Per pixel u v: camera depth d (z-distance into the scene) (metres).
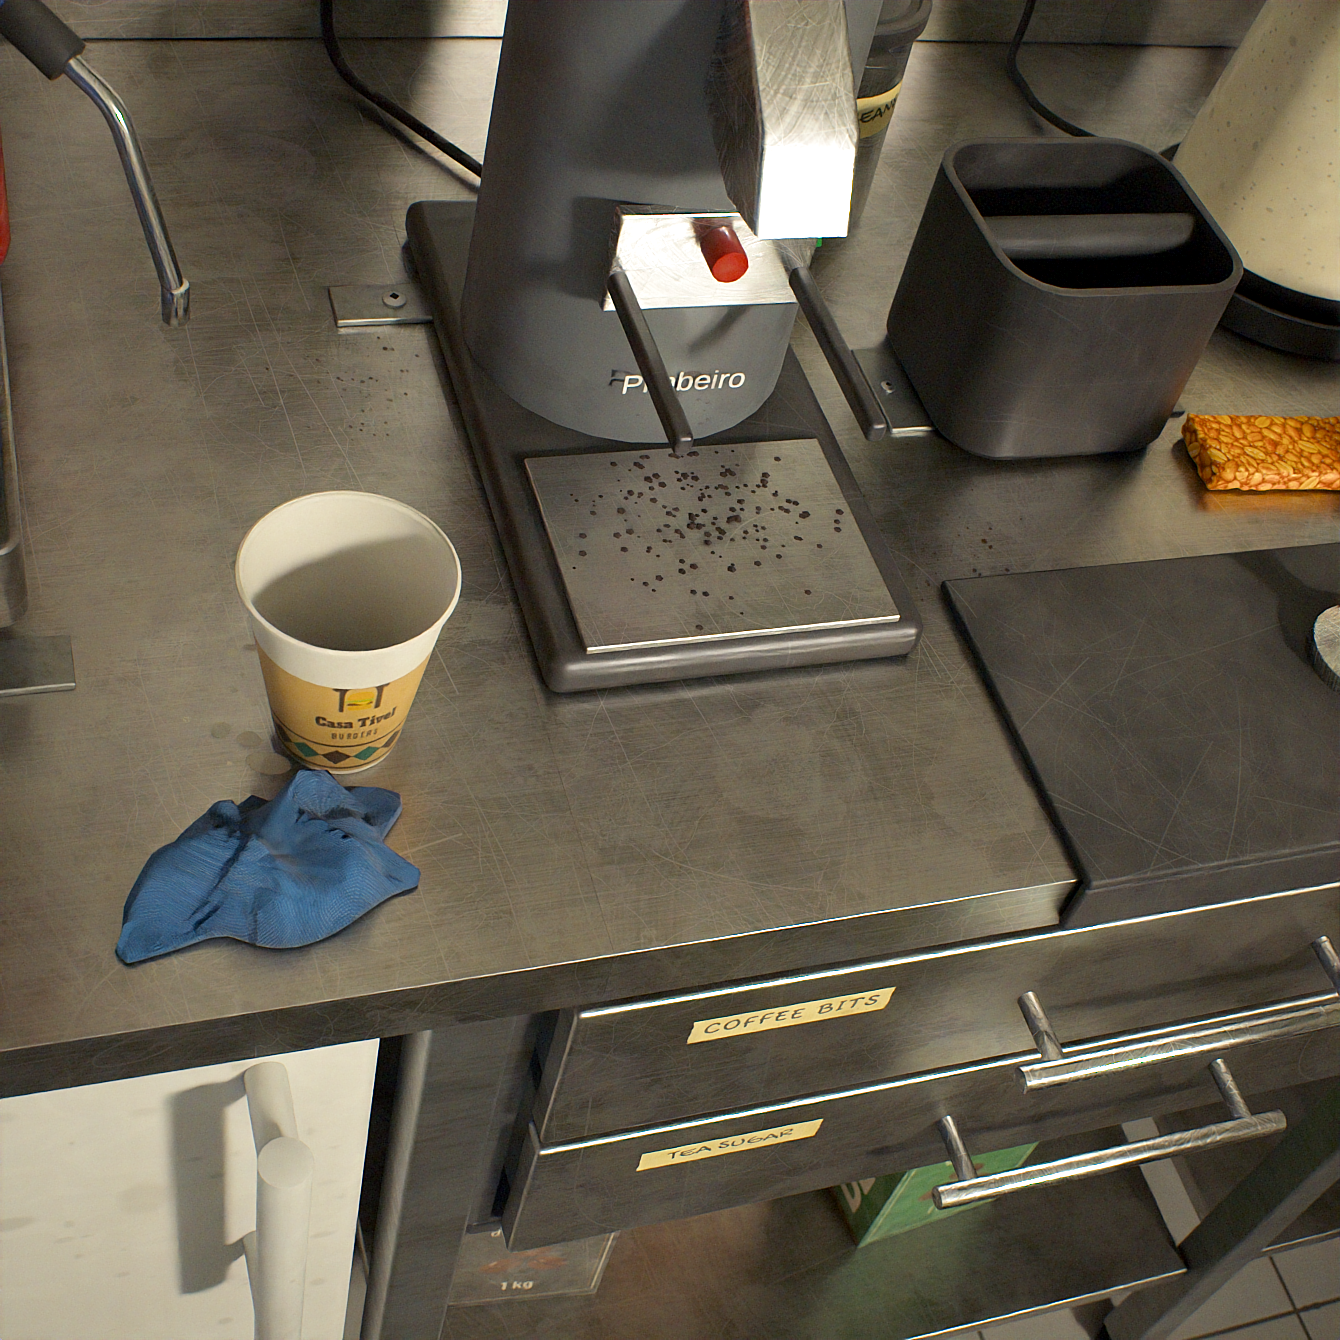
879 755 0.767
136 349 0.839
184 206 0.911
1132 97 1.157
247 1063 0.739
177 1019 0.631
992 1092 0.899
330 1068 0.762
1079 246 0.864
